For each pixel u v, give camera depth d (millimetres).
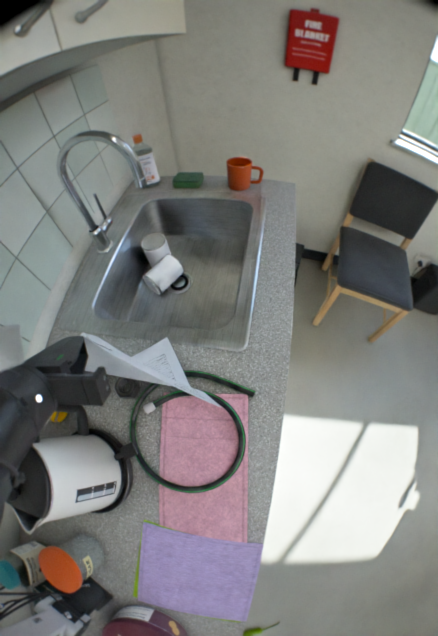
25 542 358
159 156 820
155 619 299
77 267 578
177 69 479
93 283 557
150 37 130
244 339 506
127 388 480
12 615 203
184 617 331
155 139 728
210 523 402
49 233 422
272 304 534
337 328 1500
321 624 920
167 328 516
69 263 539
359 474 1238
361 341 1475
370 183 862
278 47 358
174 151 938
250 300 532
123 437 451
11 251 328
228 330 513
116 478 381
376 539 1106
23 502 209
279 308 531
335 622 917
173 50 377
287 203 642
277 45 349
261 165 1000
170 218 736
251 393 465
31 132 223
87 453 337
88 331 516
